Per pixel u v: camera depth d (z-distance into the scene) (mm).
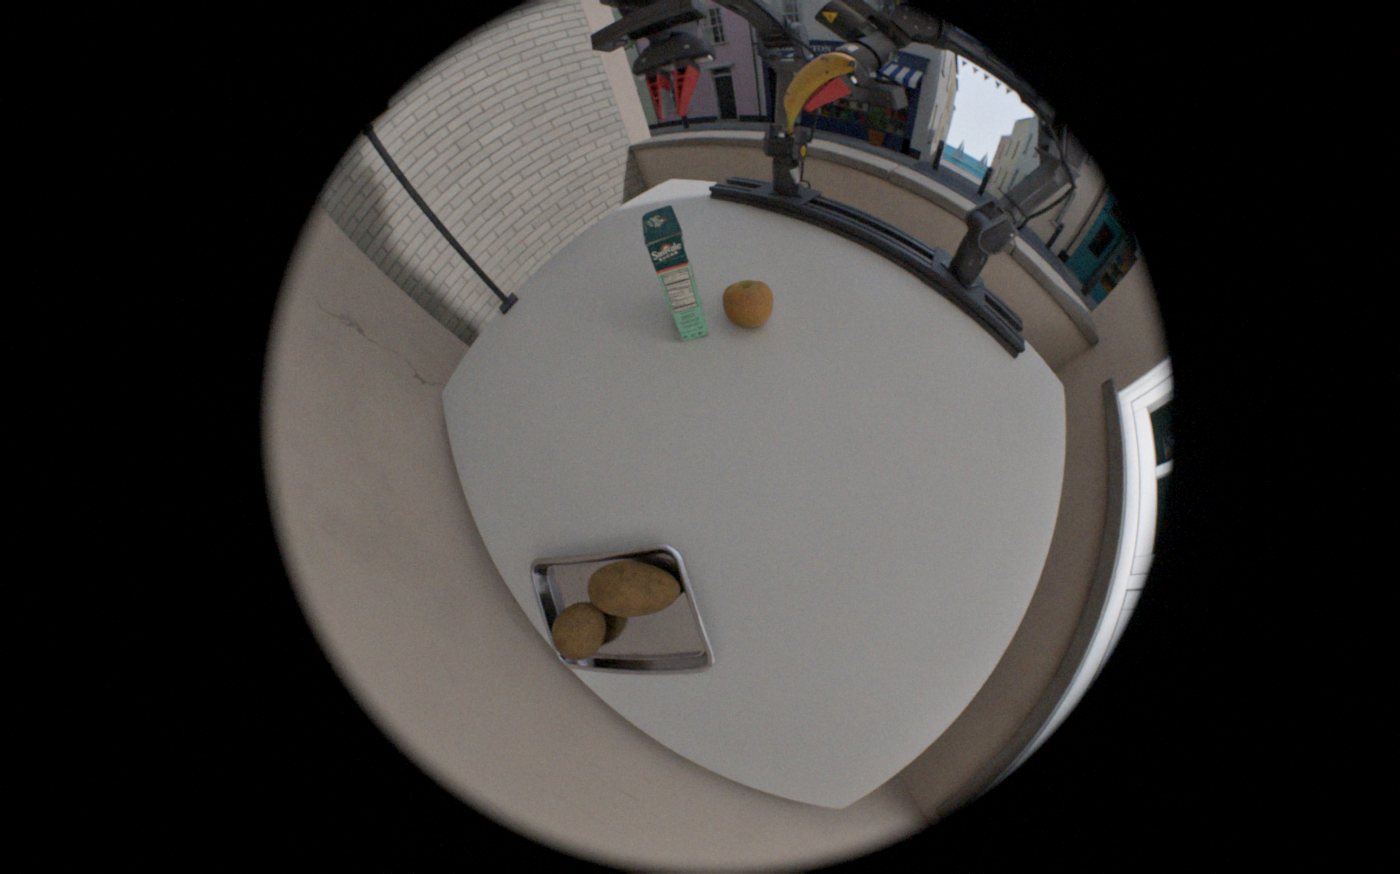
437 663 82
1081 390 299
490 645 177
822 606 237
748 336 369
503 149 568
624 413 354
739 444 319
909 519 253
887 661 187
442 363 631
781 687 200
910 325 344
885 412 305
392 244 381
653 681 219
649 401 355
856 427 305
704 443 325
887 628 207
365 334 219
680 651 235
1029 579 154
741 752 155
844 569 249
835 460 295
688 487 309
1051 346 455
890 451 287
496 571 317
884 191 679
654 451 330
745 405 334
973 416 277
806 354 348
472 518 363
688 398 348
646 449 332
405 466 250
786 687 199
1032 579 151
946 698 123
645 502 309
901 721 130
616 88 659
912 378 314
